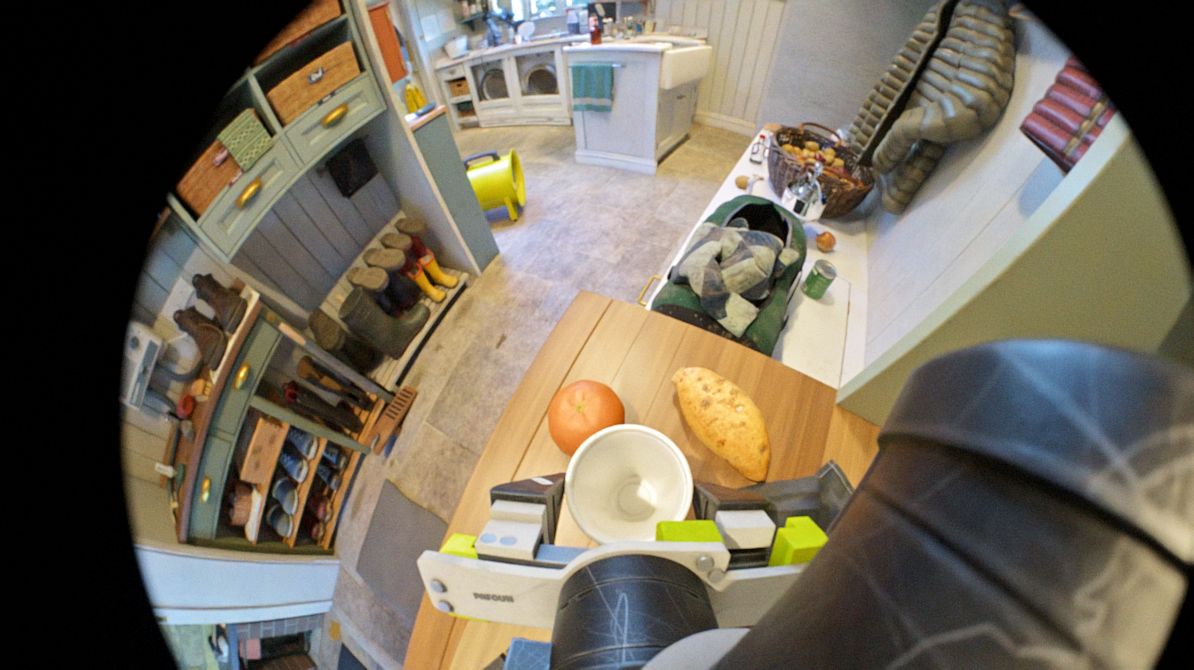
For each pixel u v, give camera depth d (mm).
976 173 349
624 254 1502
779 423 291
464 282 1350
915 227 642
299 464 716
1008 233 283
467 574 90
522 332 1322
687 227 1605
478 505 248
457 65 1363
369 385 971
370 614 852
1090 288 58
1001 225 299
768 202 694
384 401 1108
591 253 1495
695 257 512
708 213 974
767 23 1076
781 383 304
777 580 106
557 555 106
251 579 385
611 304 321
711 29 1258
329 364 740
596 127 1515
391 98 423
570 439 226
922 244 597
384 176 789
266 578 462
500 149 1940
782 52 850
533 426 275
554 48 1306
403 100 1382
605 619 68
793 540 115
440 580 89
